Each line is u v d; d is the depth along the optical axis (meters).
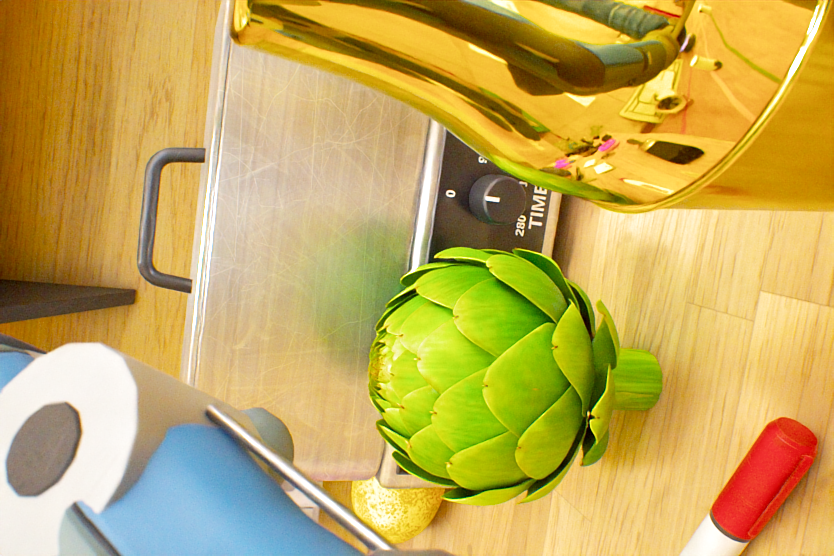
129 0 0.572
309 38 0.111
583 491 0.372
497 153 0.132
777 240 0.268
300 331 0.356
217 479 0.083
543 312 0.271
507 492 0.273
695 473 0.297
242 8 0.106
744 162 0.123
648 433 0.327
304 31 0.110
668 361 0.319
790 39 0.107
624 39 0.104
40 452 0.086
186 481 0.082
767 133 0.118
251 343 0.349
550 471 0.270
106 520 0.078
